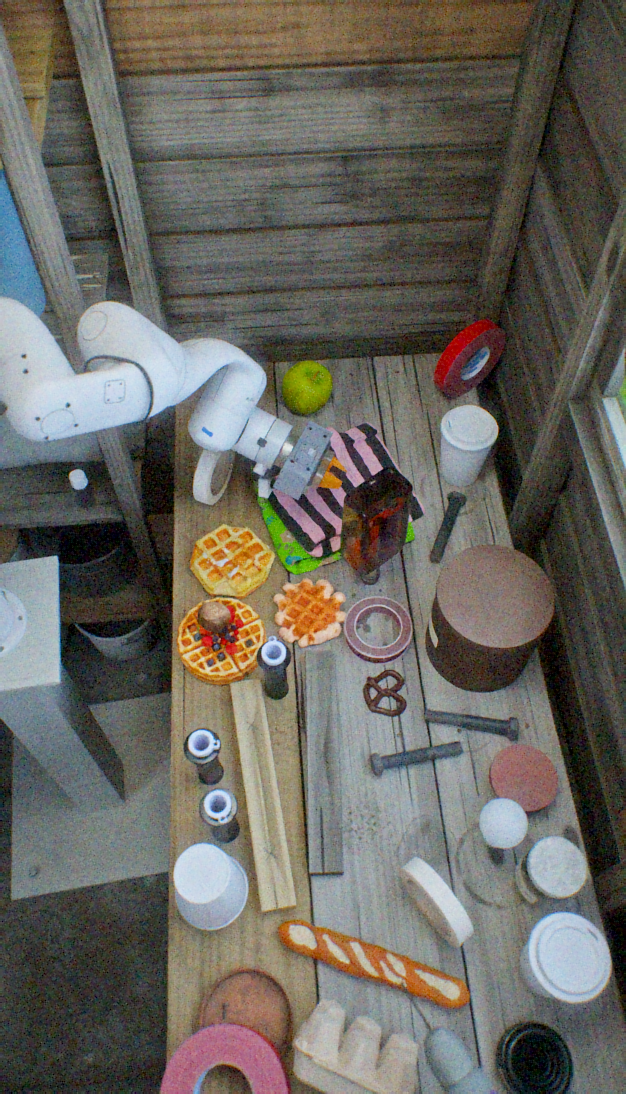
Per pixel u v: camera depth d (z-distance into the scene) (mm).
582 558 1267
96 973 1854
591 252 1151
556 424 1185
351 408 1596
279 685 1248
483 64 1243
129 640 2121
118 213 1356
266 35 1191
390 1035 1055
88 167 1333
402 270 1561
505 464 1649
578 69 1157
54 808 2029
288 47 1209
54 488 1622
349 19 1181
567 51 1194
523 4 1181
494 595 1197
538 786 1178
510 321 1534
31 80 1046
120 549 1826
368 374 1641
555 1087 999
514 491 1594
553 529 1381
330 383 1539
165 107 1265
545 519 1386
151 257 1445
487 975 1090
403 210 1453
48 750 1655
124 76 1219
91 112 1213
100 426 961
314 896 1141
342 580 1400
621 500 1036
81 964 1863
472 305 1620
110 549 2011
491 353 1569
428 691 1296
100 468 1647
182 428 1571
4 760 2106
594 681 1240
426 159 1367
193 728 1266
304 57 1223
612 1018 1064
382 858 1167
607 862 1233
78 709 1662
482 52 1237
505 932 1117
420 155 1359
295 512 1422
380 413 1596
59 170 1334
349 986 1084
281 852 1151
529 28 1192
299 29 1188
